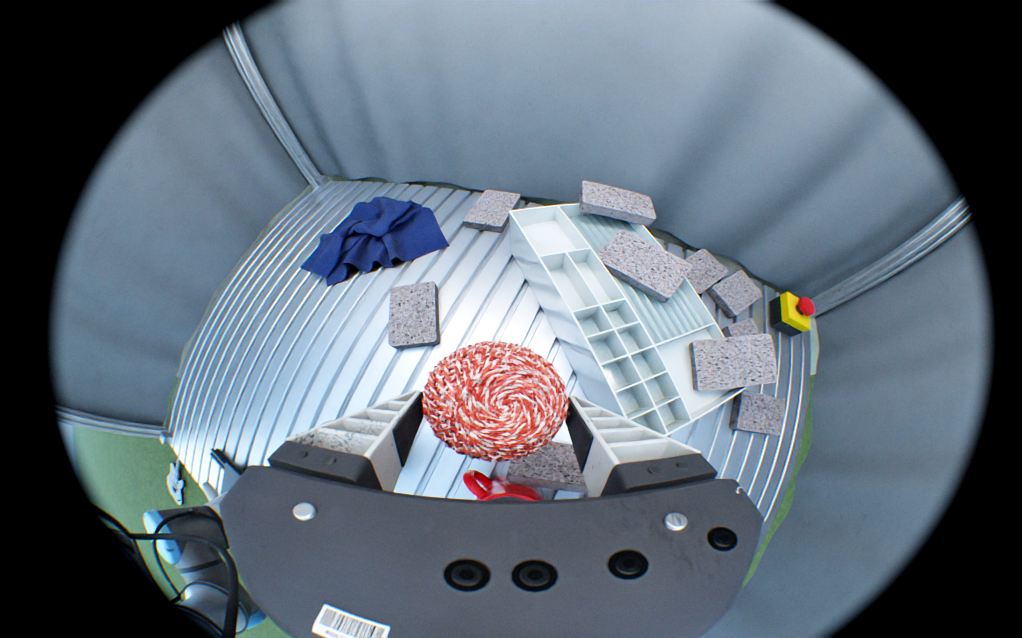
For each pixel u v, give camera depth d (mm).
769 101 132
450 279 421
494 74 230
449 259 436
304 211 507
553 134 332
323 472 61
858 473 165
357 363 370
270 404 341
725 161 265
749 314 415
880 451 148
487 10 111
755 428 314
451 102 298
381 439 85
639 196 363
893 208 114
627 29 115
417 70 231
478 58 204
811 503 227
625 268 325
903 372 148
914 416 104
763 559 225
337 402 348
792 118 133
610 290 325
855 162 120
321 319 397
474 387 118
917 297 129
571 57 182
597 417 116
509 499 303
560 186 450
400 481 311
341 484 53
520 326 393
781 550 205
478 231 460
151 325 258
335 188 535
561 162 390
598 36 137
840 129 92
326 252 417
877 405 186
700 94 170
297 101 280
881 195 120
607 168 370
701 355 284
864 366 239
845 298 298
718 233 395
